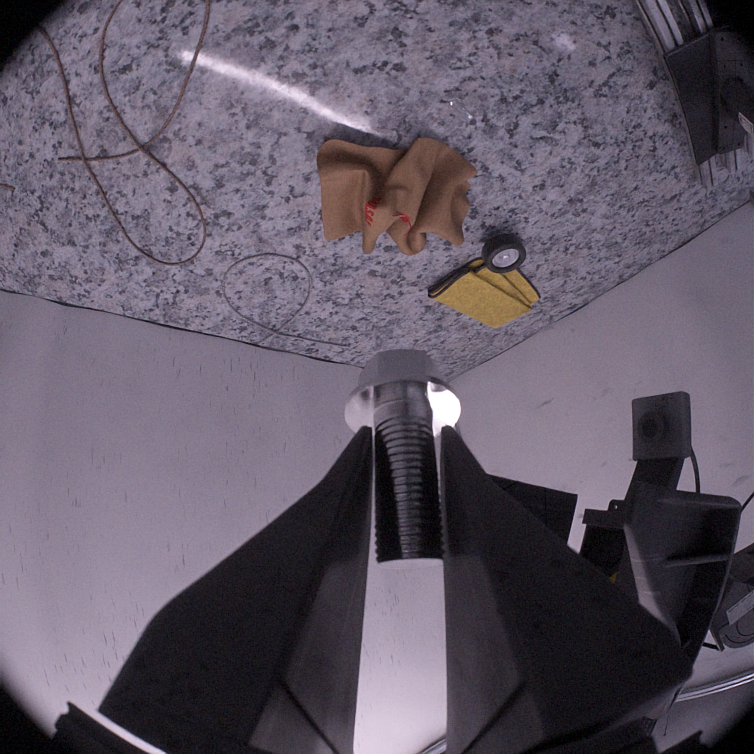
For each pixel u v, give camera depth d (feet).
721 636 0.289
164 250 1.194
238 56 0.598
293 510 0.183
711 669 0.749
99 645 0.727
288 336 1.941
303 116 0.849
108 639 0.776
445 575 0.244
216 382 1.731
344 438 2.142
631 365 1.825
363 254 1.488
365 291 1.728
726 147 0.689
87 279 1.162
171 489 1.352
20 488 0.799
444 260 1.598
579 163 1.089
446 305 1.945
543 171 1.139
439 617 1.947
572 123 0.913
